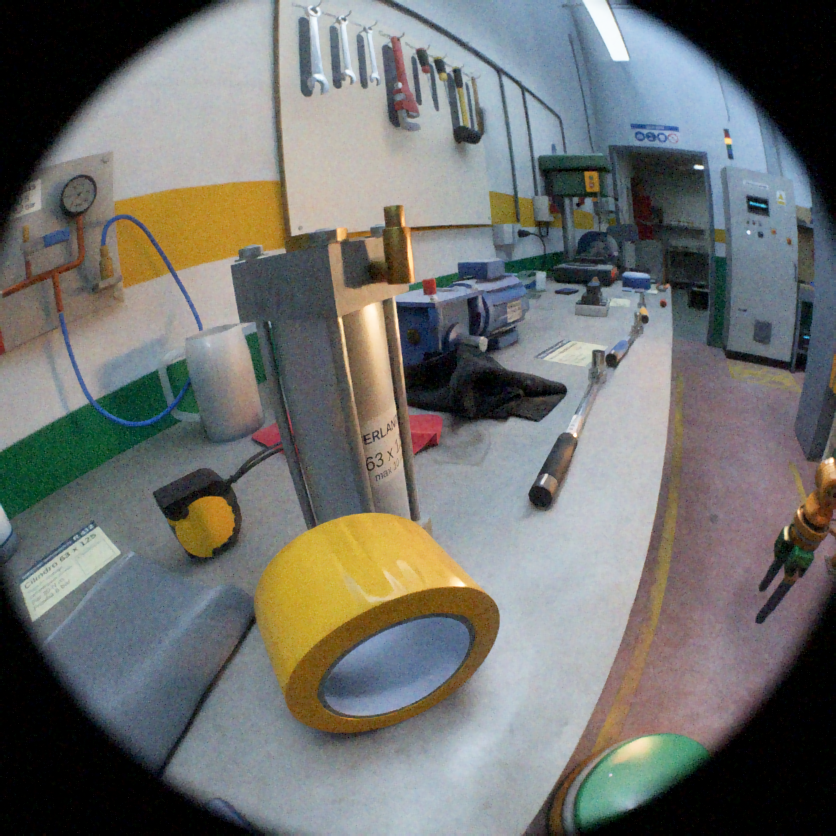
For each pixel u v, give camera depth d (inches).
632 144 126.99
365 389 9.18
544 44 74.99
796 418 72.75
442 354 23.94
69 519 14.44
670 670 34.02
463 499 15.12
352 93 30.25
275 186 27.68
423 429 20.55
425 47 36.74
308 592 6.07
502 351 31.52
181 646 8.03
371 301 8.58
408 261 8.00
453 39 42.23
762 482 60.58
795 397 90.48
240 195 25.34
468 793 5.32
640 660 36.88
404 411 10.95
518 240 63.42
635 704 31.48
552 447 17.79
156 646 8.39
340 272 7.51
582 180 70.85
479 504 14.73
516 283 31.75
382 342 9.42
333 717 6.07
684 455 75.28
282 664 5.48
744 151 97.29
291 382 9.06
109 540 13.23
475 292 26.59
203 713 6.96
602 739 28.60
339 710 6.15
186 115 19.27
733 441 76.25
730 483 63.24
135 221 17.95
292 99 25.35
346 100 29.96
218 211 24.22
